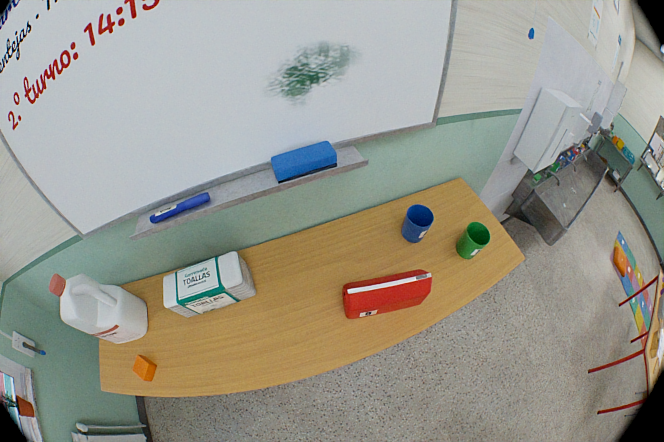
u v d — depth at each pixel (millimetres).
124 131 248
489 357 985
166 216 343
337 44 278
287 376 383
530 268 1299
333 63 301
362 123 405
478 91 439
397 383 1011
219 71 254
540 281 1209
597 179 1147
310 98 336
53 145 179
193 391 347
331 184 529
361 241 579
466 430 711
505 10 262
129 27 149
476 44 333
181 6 165
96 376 611
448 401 874
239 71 266
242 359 406
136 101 228
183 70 231
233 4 192
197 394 344
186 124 291
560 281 1149
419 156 557
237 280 424
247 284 454
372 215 628
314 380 1071
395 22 267
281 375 384
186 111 277
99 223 333
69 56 116
